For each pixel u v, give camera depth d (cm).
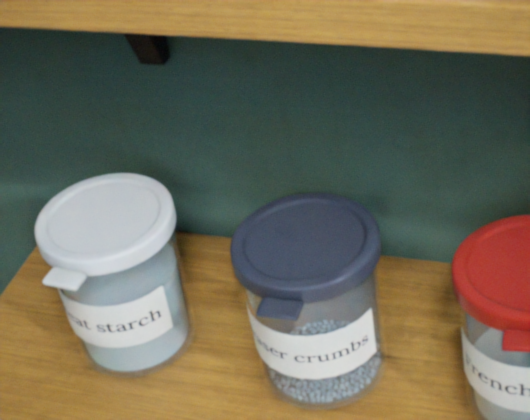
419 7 46.9
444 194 79.5
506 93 73.1
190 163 85.5
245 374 77.4
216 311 82.4
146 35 76.6
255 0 49.2
